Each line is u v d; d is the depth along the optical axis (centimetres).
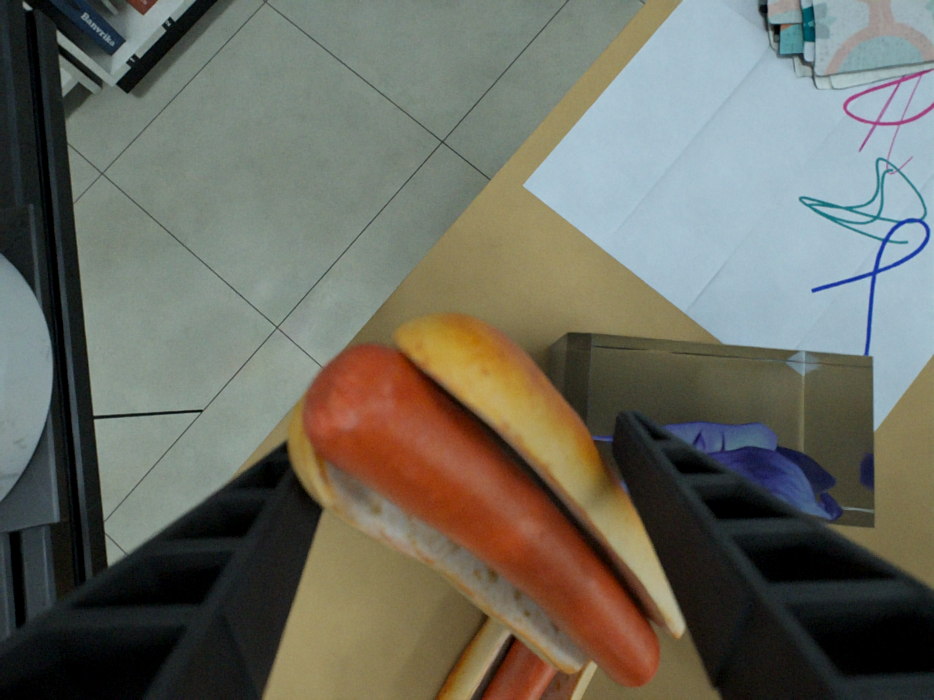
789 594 5.4
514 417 6.5
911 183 22.6
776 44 23.4
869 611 5.4
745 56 23.6
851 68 22.7
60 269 22.1
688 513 6.9
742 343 22.0
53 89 23.7
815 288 22.2
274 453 8.6
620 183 23.0
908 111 23.0
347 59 111.3
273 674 20.9
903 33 22.4
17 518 18.4
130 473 101.7
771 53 23.6
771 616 5.2
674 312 22.3
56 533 19.3
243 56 112.2
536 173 23.2
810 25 22.6
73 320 22.2
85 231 108.3
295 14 113.0
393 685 20.8
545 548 8.8
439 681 20.7
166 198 108.6
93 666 5.5
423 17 112.0
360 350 6.5
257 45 112.4
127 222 108.3
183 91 111.6
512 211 23.1
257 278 105.9
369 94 110.1
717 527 6.5
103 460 102.2
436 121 108.9
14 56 21.8
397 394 6.0
